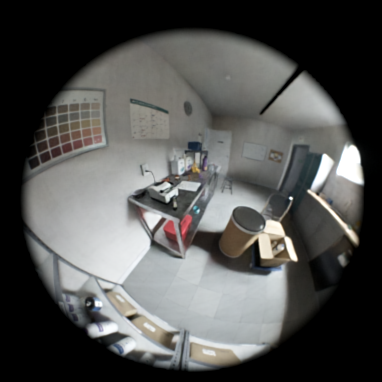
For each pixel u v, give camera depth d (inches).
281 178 101.35
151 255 39.93
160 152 37.56
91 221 15.53
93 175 14.76
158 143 34.51
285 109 28.47
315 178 28.56
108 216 21.15
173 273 32.88
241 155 117.98
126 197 27.10
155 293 23.56
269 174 110.33
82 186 12.29
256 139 94.57
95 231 16.66
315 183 29.65
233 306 17.87
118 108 12.98
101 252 17.85
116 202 23.55
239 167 129.22
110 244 21.71
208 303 20.77
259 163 110.63
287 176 88.90
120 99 11.57
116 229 24.33
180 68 16.96
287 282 17.53
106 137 14.17
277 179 106.52
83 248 11.95
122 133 18.57
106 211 20.35
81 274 8.46
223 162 128.97
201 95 48.54
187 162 51.37
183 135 50.89
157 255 40.37
